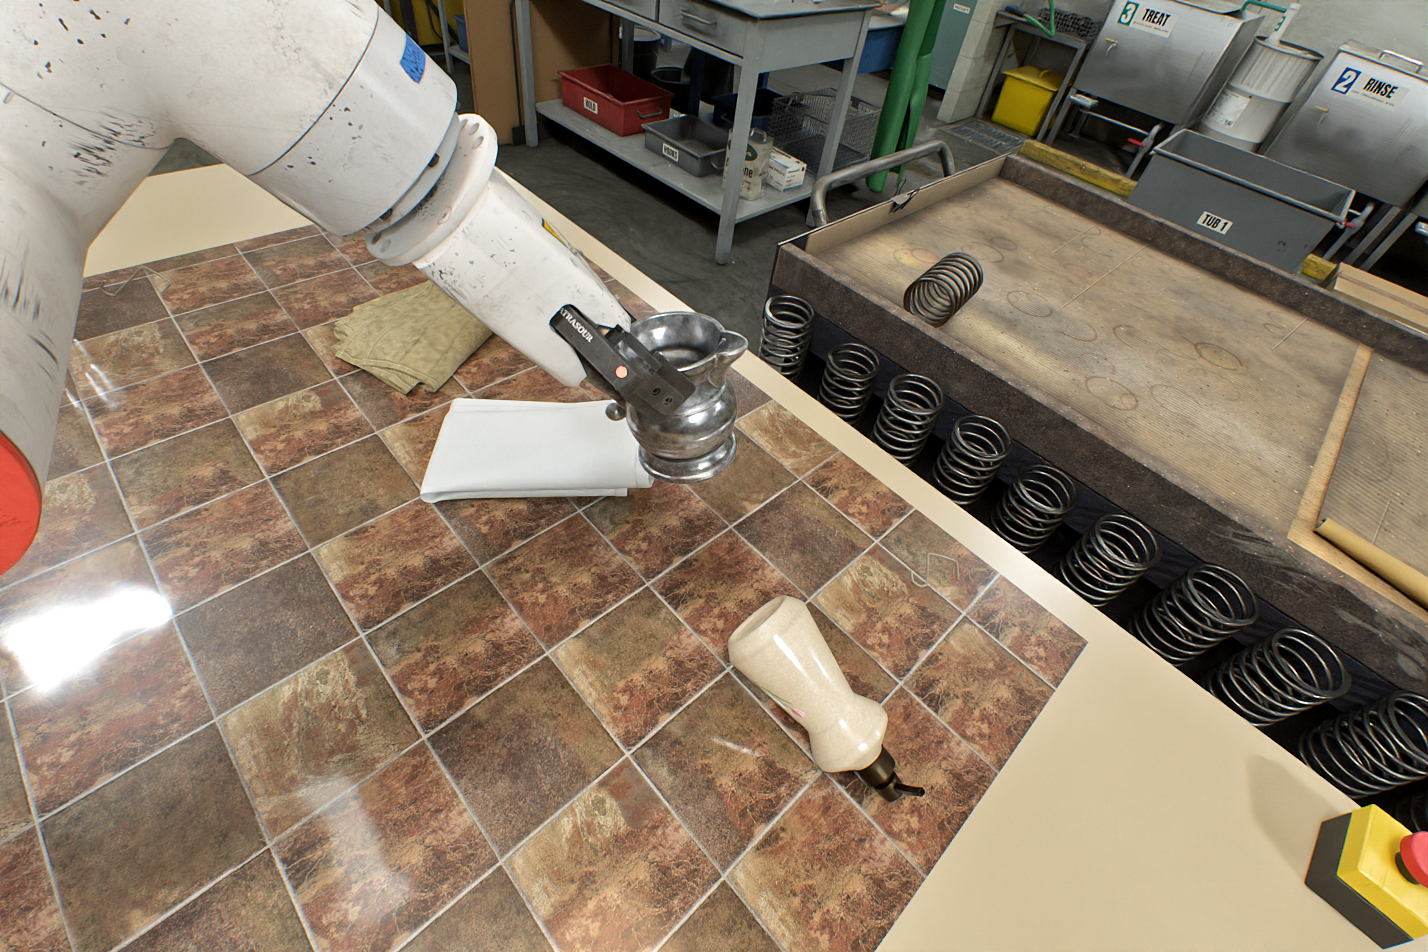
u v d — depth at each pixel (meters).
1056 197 1.454
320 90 0.199
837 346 0.983
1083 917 0.459
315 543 0.588
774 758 0.509
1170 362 1.035
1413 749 0.621
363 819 0.444
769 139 2.497
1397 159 3.110
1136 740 0.558
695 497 0.685
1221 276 1.299
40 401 0.148
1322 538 0.799
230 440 0.657
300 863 0.421
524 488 0.620
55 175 0.186
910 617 0.616
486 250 0.253
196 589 0.542
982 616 0.627
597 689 0.529
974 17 3.903
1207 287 1.250
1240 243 2.243
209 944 0.387
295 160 0.210
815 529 0.676
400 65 0.217
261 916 0.400
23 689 0.470
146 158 0.204
